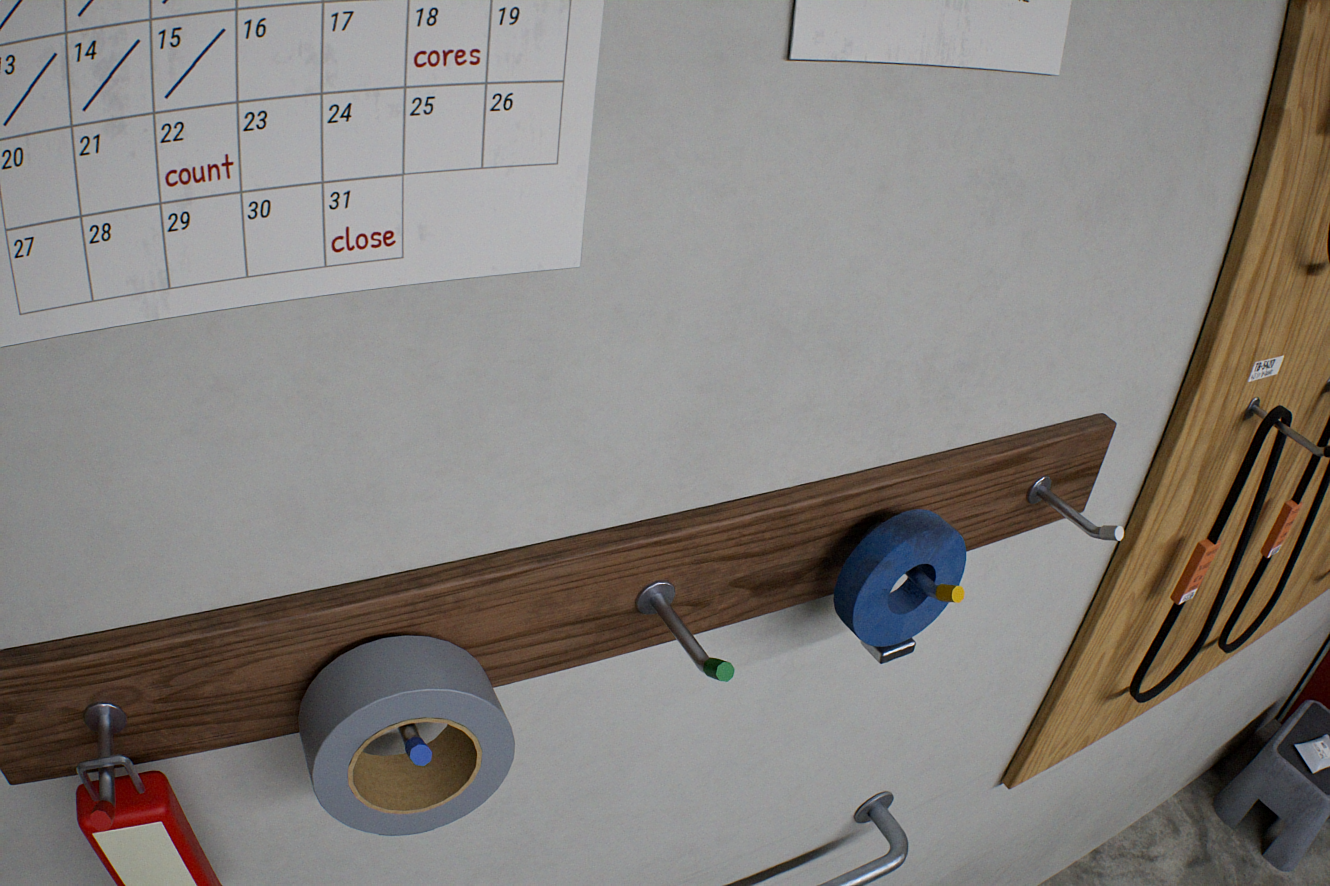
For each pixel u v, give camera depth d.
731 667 0.538
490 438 0.518
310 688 0.506
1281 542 1.070
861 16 0.466
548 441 0.537
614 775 0.749
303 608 0.501
